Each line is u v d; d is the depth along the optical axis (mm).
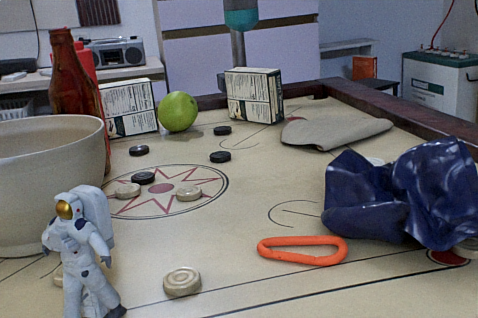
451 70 2601
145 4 2625
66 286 356
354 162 557
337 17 2876
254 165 663
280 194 565
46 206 450
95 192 347
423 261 416
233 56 1220
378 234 426
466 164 464
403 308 362
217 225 506
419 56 2847
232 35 1202
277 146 730
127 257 463
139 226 521
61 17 2536
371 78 2402
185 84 2415
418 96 2913
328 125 765
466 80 2579
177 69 2386
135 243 487
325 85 1015
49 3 2508
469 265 407
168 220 528
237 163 676
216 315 371
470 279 389
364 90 930
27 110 2375
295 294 386
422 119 722
